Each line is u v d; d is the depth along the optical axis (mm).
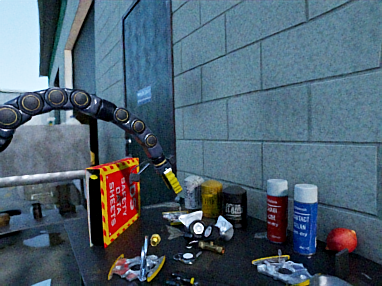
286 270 603
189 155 1410
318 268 604
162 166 725
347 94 677
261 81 946
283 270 604
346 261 559
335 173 719
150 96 1826
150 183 1915
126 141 2335
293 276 561
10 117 502
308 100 785
